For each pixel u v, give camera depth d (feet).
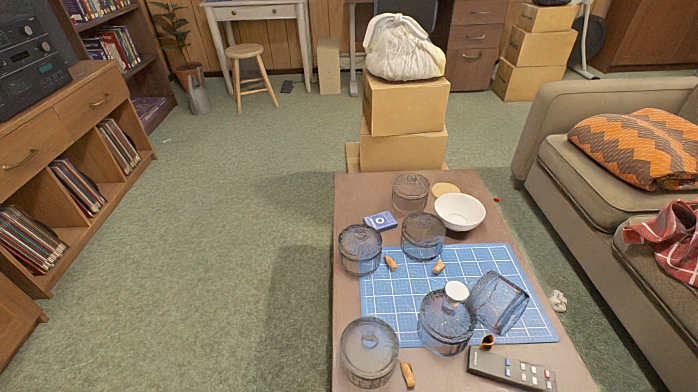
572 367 2.312
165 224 5.546
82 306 4.376
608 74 10.083
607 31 9.938
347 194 3.859
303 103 9.128
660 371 3.180
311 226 5.404
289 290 4.470
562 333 2.501
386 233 3.358
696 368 2.845
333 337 2.532
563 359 2.355
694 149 3.703
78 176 5.082
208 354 3.832
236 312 4.239
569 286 4.385
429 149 4.475
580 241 4.215
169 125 8.349
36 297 4.450
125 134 6.140
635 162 3.610
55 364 3.797
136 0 7.593
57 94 4.632
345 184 4.008
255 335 3.993
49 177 4.565
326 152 7.137
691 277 2.842
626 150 3.730
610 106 4.647
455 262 3.035
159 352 3.868
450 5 8.105
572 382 2.238
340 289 2.862
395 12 7.372
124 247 5.171
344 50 10.513
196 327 4.096
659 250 3.121
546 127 4.883
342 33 10.190
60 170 4.751
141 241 5.260
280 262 4.846
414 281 2.889
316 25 10.030
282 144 7.455
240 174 6.601
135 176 6.510
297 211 5.697
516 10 9.880
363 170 4.799
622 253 3.498
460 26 8.145
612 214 3.653
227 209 5.793
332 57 8.838
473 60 8.681
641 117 4.302
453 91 9.387
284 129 7.999
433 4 7.237
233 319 4.165
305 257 4.904
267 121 8.354
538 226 5.248
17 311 3.785
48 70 4.563
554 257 4.764
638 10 8.941
